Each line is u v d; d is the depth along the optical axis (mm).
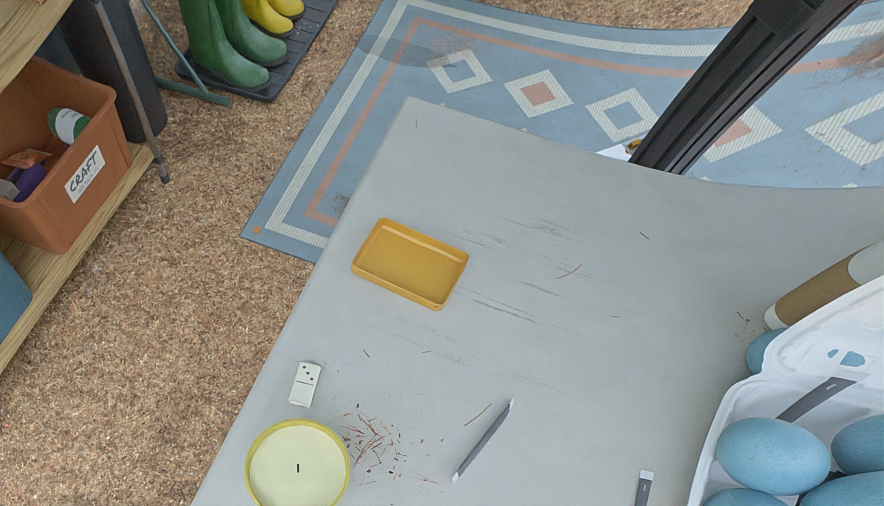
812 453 423
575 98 1709
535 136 670
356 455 516
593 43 1792
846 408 494
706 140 731
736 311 576
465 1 1880
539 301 580
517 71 1756
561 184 641
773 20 634
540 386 543
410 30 1830
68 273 1336
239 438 522
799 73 1686
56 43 1611
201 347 1377
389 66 1763
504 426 527
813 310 525
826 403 495
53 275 1328
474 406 535
